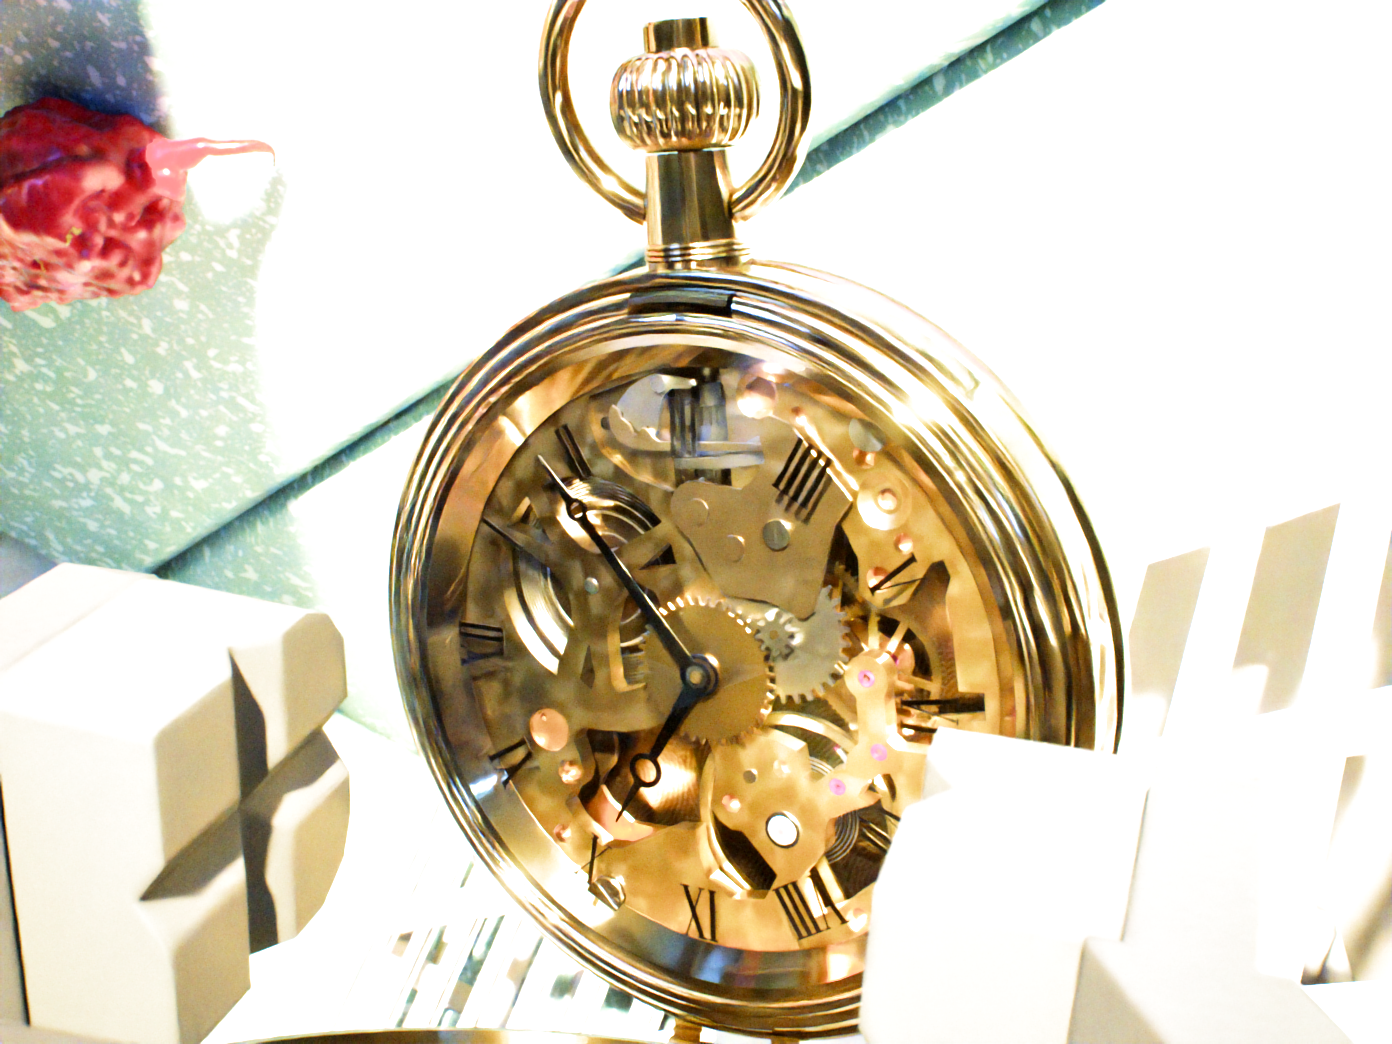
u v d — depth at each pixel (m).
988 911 0.068
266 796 0.090
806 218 0.286
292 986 0.511
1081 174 0.258
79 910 0.082
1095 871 0.070
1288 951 0.220
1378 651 0.331
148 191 0.309
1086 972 0.066
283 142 0.312
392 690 0.516
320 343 0.365
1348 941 0.445
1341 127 0.236
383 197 0.316
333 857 0.096
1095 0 0.236
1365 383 0.276
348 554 0.447
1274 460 0.282
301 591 0.476
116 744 0.077
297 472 0.426
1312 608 0.326
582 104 0.279
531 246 0.315
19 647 0.083
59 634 0.085
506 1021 0.532
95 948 0.082
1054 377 0.300
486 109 0.287
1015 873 0.070
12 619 0.086
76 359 0.405
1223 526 0.282
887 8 0.243
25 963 0.084
